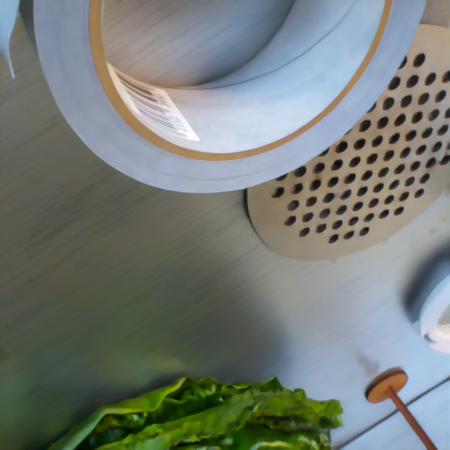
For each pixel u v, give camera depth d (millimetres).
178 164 165
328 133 181
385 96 239
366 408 450
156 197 229
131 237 237
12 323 241
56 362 268
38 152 195
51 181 205
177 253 254
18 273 226
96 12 129
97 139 150
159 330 284
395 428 470
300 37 192
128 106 149
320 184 259
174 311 279
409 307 372
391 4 159
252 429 320
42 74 179
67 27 128
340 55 175
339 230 286
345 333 360
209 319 294
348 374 399
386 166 268
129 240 238
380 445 466
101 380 291
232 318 302
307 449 314
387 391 432
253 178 180
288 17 199
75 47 132
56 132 193
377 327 372
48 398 283
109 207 223
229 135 178
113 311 262
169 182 168
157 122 166
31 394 276
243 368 338
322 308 331
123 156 156
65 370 275
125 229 233
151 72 193
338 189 265
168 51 191
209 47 196
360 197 275
